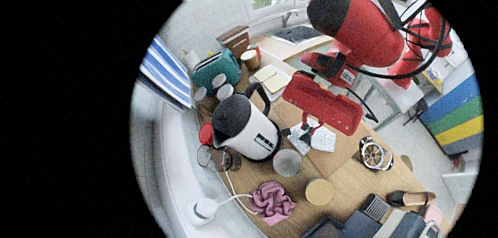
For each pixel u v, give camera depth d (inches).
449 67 29.42
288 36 35.54
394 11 2.86
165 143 5.82
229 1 14.99
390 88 19.45
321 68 8.61
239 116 8.43
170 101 5.15
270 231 11.48
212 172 13.34
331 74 8.10
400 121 57.34
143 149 3.77
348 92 32.69
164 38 9.39
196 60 18.62
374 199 12.18
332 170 14.98
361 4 3.00
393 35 3.87
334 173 14.95
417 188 12.89
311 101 10.18
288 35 35.14
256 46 20.62
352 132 9.30
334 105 9.63
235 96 9.31
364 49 5.27
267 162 15.49
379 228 6.57
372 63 6.24
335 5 3.18
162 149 5.15
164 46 4.80
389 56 4.90
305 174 14.95
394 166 14.89
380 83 19.86
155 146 5.03
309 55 7.21
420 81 53.31
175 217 3.15
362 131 17.09
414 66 14.23
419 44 10.94
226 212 9.66
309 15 4.42
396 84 20.12
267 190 13.00
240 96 9.32
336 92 63.82
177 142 7.70
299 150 15.96
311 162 15.57
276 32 31.48
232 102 8.93
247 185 14.08
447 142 41.08
